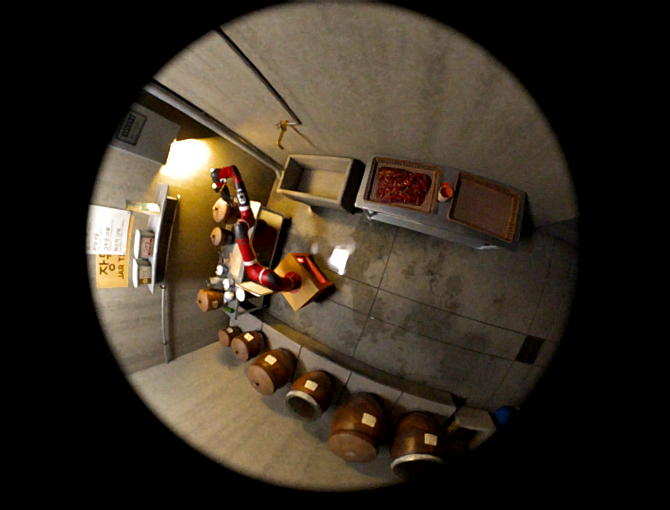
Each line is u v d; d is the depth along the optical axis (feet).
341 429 2.986
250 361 6.010
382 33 1.051
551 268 3.279
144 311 3.279
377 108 2.307
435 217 3.114
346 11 0.874
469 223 2.854
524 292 3.644
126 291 2.760
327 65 1.672
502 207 2.597
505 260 3.987
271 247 6.341
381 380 4.563
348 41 1.247
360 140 3.420
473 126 1.838
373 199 3.571
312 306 6.168
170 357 4.116
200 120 3.132
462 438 3.426
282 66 1.769
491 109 1.399
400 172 3.347
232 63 1.683
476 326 4.169
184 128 3.171
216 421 2.982
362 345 5.423
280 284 4.050
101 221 1.979
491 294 4.090
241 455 2.329
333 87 2.080
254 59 1.632
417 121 2.282
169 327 4.106
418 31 0.903
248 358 4.757
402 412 3.942
